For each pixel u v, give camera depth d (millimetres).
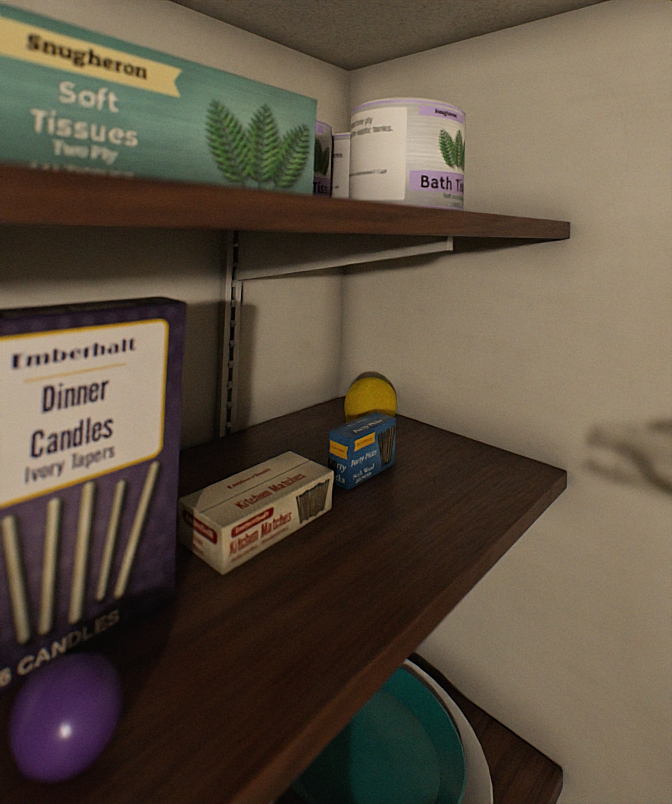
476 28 603
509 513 440
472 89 628
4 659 258
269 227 228
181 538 384
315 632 303
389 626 309
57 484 276
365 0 539
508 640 560
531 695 540
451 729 521
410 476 502
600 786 491
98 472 293
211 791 216
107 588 296
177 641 294
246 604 324
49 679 225
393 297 695
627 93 507
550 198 554
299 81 698
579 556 515
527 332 564
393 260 699
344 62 737
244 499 389
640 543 479
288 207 236
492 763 515
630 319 495
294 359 689
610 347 505
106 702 223
